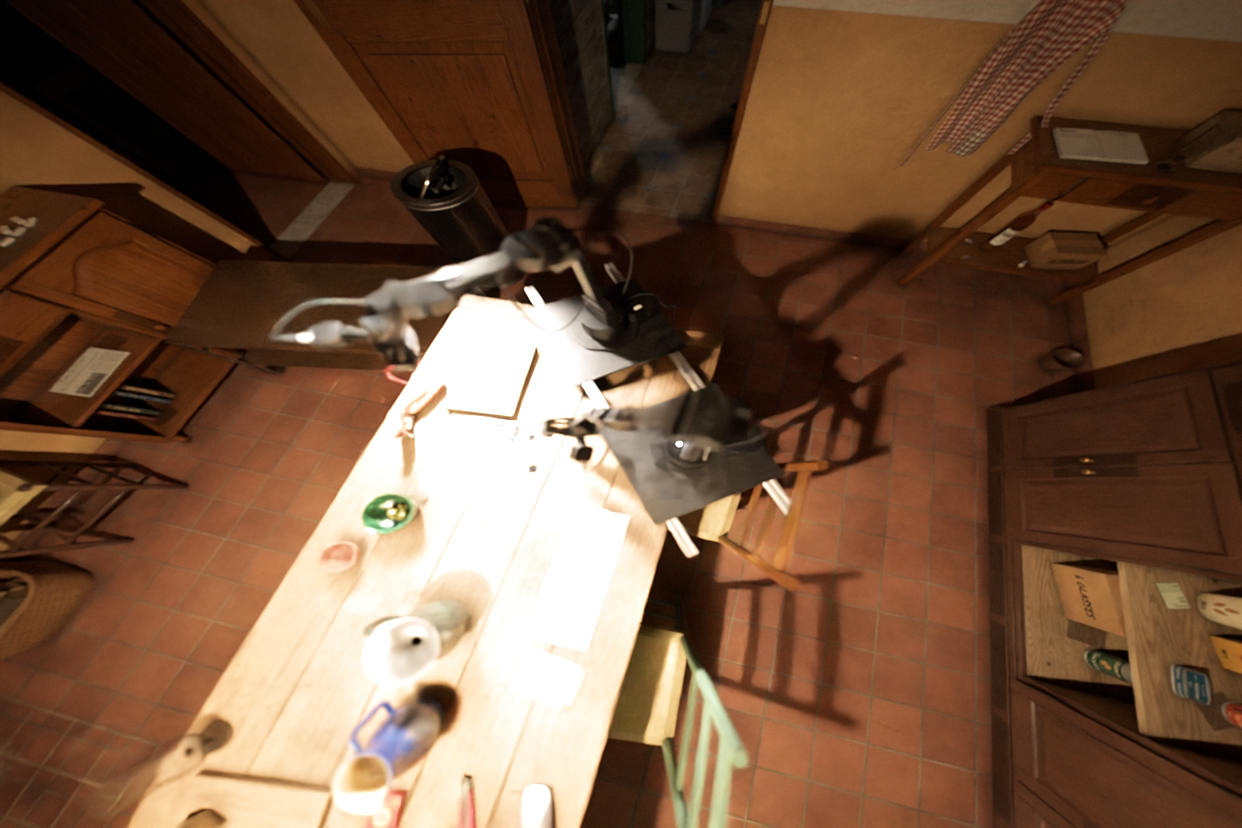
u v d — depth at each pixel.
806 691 1.336
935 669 1.354
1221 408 0.990
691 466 0.821
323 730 0.728
